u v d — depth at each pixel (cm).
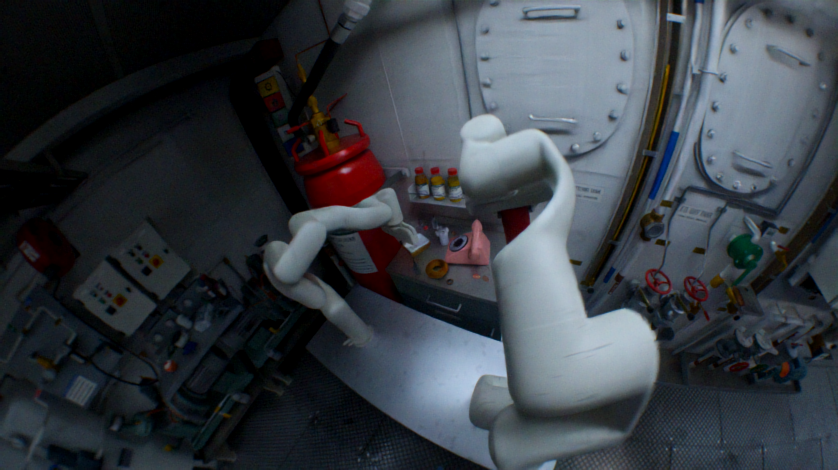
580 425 13.5
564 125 55.8
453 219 113.4
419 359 77.5
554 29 37.6
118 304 47.0
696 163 36.2
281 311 140.4
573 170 66.2
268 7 54.3
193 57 52.5
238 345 112.3
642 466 46.4
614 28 28.8
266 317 136.0
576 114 51.3
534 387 12.6
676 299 55.5
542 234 17.6
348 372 77.1
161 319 75.1
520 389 13.5
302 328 151.8
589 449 12.1
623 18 25.6
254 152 135.0
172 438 61.8
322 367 148.7
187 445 67.6
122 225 59.7
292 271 47.3
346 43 68.5
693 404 53.4
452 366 72.7
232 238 134.2
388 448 97.2
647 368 9.3
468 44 53.8
